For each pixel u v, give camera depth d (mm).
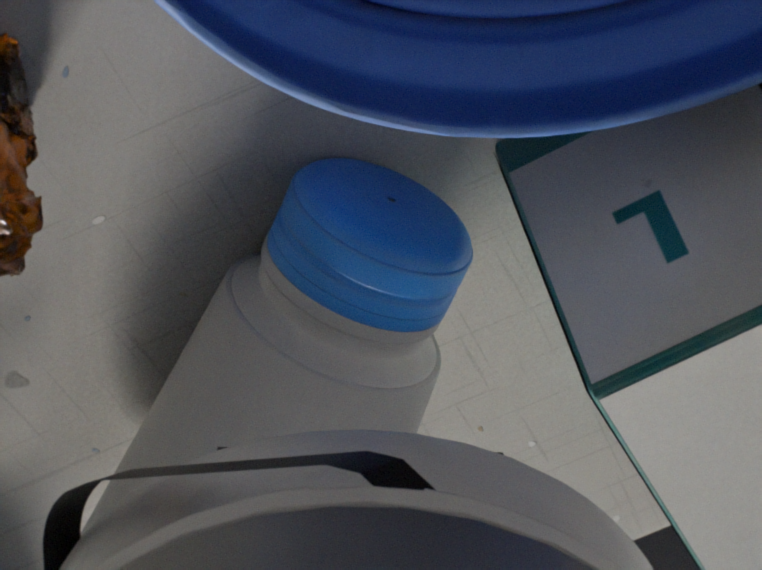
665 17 323
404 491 155
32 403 385
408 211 337
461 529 149
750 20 321
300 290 331
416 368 344
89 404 389
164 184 347
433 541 146
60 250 353
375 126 348
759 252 315
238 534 149
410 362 342
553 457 444
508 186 355
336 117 344
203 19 280
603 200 337
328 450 196
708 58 320
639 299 320
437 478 190
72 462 402
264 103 337
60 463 402
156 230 355
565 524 190
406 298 329
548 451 441
